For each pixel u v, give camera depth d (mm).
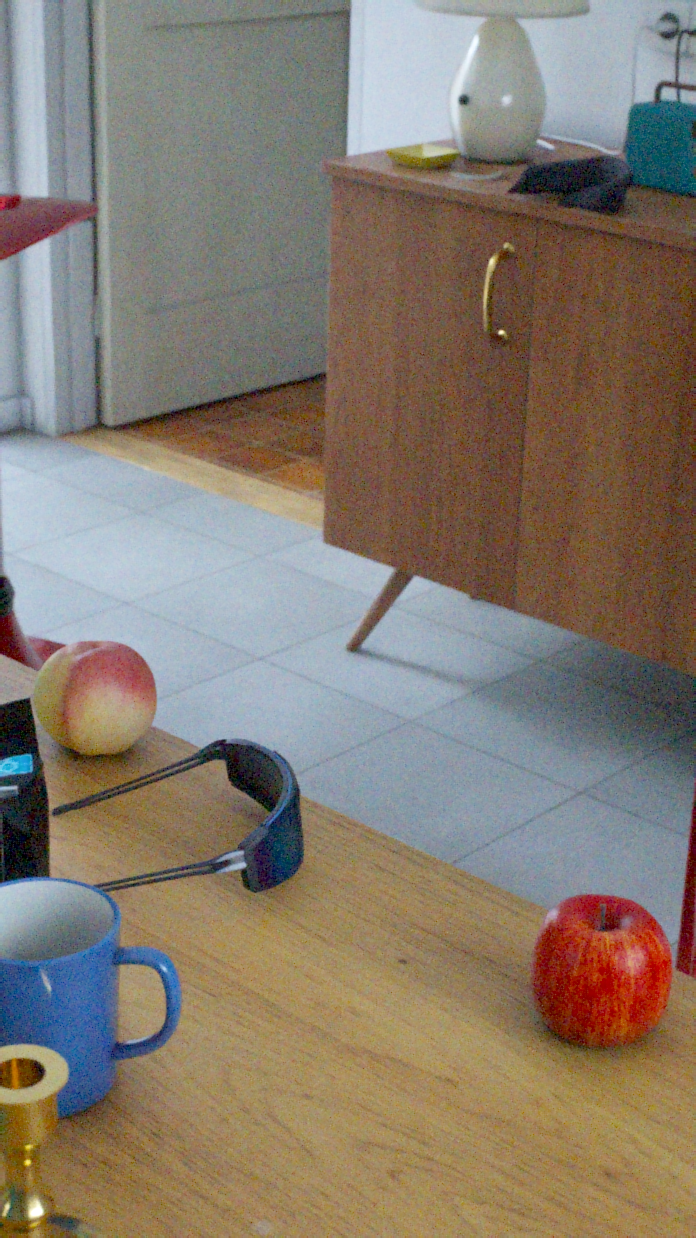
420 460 3102
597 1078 1057
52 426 4409
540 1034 1092
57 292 4301
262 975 1137
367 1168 984
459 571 3109
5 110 4203
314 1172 980
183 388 4586
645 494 2828
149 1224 942
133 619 3501
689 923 1492
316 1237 937
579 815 2893
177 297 4511
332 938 1174
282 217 4669
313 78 4610
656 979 1062
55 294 4299
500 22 3022
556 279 2832
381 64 3503
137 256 4375
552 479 2935
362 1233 941
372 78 3525
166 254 4451
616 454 2844
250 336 4689
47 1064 870
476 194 2872
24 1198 880
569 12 2950
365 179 3006
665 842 2828
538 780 2989
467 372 2989
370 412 3146
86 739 1346
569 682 3311
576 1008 1061
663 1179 982
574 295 2818
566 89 3256
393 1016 1103
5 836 1077
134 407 4497
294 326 4783
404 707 3206
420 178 2940
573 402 2870
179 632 3455
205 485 4139
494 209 2873
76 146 4211
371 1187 971
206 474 4202
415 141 3498
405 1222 948
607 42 3179
